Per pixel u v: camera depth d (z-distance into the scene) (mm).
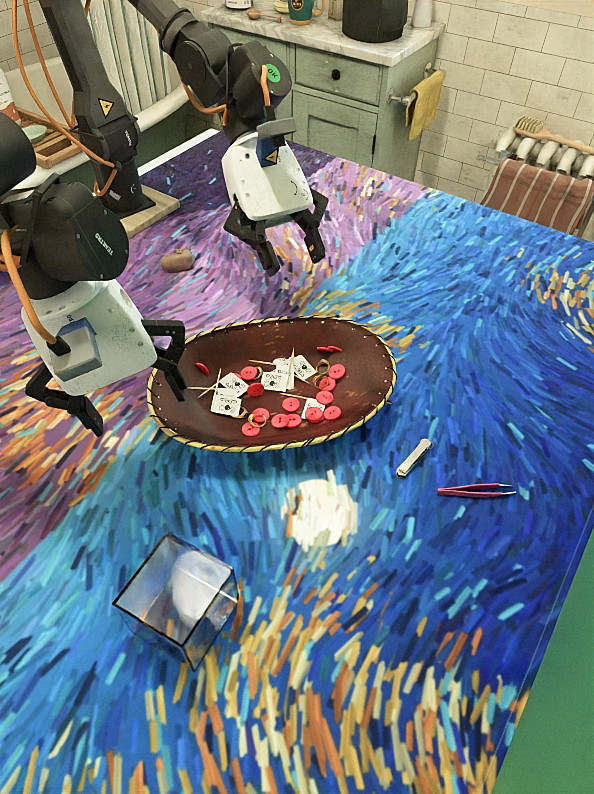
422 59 1735
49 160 1619
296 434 681
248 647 533
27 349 792
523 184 1639
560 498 644
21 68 811
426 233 994
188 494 642
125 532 610
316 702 503
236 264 928
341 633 543
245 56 656
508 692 510
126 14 1763
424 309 859
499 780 456
